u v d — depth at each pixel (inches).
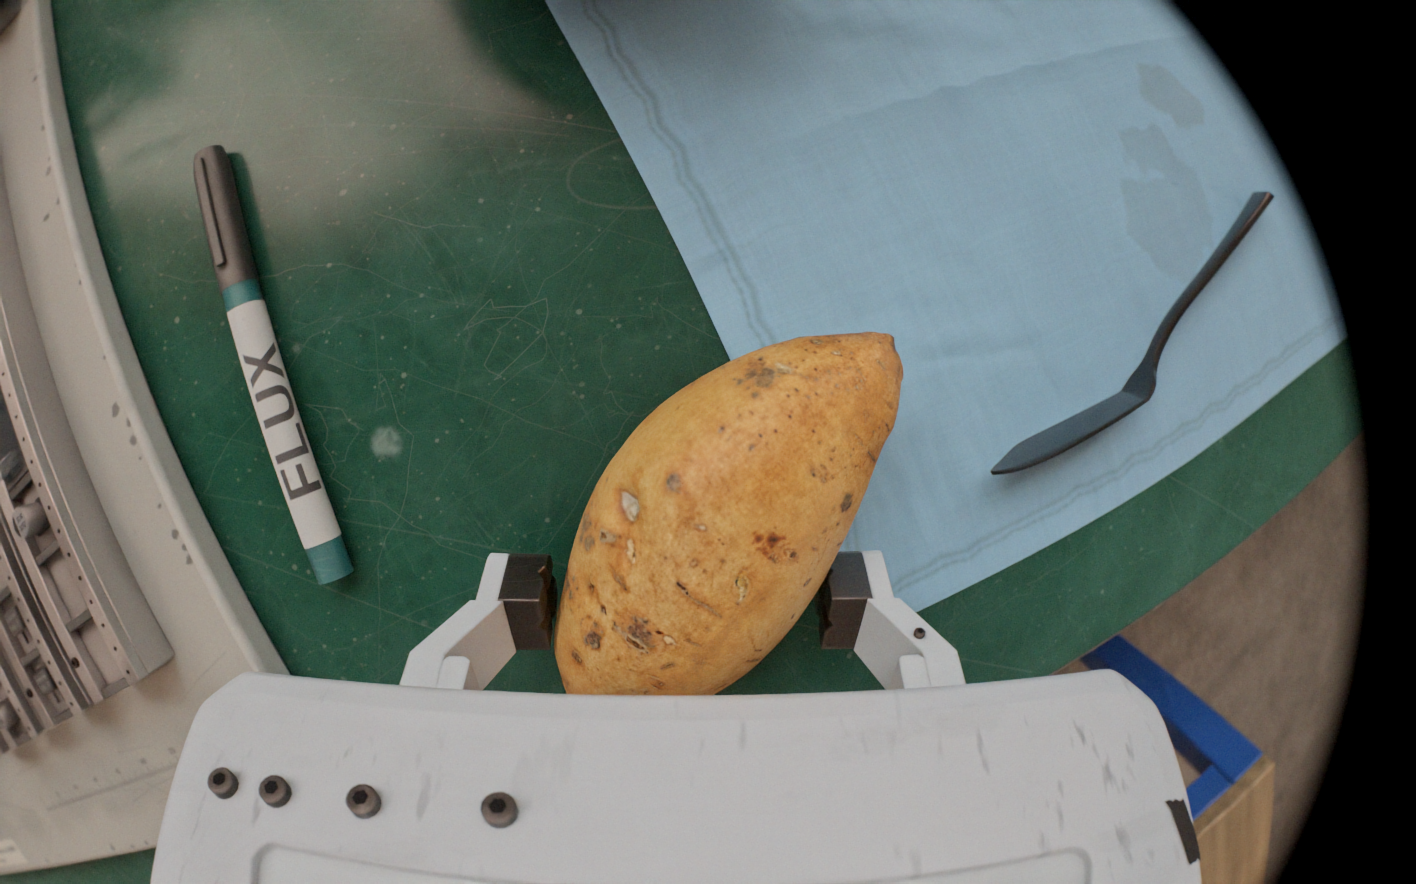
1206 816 11.26
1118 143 5.57
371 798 4.34
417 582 7.76
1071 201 5.89
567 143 6.52
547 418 7.19
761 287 6.62
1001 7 5.37
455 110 6.53
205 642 7.68
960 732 4.31
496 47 6.31
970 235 6.19
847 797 4.12
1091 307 6.14
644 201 6.58
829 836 3.94
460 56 6.37
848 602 5.89
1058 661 7.12
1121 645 19.49
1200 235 5.61
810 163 6.25
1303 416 5.82
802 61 5.98
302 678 5.36
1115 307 6.09
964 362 6.52
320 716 5.00
